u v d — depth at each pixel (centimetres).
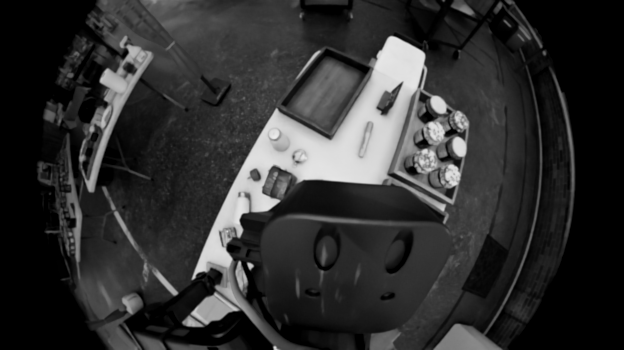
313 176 59.7
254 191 60.4
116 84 67.5
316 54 67.0
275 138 51.2
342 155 60.1
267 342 15.7
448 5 77.9
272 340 5.9
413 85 75.1
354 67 63.9
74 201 72.0
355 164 59.3
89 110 188.8
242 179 61.3
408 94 61.7
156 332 13.0
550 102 84.3
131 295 116.1
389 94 60.3
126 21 39.1
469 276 108.4
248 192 60.5
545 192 93.9
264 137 62.9
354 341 6.2
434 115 50.6
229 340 12.0
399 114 60.8
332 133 56.2
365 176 58.5
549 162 92.8
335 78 63.8
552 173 84.3
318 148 61.0
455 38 125.7
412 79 75.7
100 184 135.3
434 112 49.9
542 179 104.6
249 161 62.0
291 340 6.7
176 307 25.8
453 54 140.6
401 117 60.6
